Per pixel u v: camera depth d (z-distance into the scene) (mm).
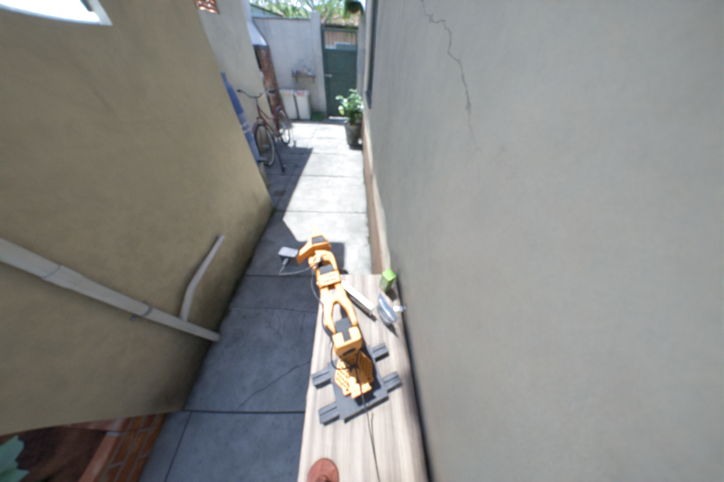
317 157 3290
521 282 190
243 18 2431
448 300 344
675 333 83
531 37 167
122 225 679
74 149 521
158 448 798
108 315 625
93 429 684
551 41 148
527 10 167
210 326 1167
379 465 374
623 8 97
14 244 387
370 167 1940
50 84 451
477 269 264
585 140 130
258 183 1791
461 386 290
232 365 1091
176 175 918
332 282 383
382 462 378
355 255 1772
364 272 1643
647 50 90
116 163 647
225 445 842
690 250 79
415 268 532
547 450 146
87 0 522
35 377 430
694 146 77
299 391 1032
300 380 1070
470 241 281
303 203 2298
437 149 394
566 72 139
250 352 1151
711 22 70
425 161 463
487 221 244
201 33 990
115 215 653
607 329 115
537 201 173
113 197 644
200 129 1058
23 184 418
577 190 137
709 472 69
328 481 337
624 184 108
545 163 164
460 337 300
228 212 1353
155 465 755
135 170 719
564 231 148
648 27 88
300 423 933
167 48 802
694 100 76
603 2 107
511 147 203
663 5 82
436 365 383
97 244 597
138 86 698
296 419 943
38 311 446
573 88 135
